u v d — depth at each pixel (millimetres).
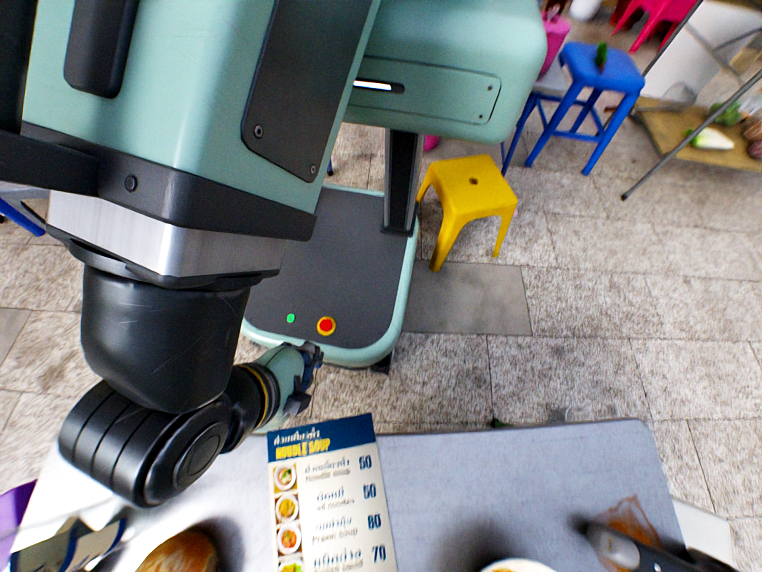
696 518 492
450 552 301
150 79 67
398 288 728
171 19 64
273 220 111
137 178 69
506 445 353
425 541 305
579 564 298
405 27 156
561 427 365
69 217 86
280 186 110
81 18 65
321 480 326
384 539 302
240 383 180
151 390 103
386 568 290
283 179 110
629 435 362
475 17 152
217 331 116
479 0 161
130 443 107
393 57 170
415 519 314
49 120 74
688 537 480
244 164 87
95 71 66
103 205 83
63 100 73
